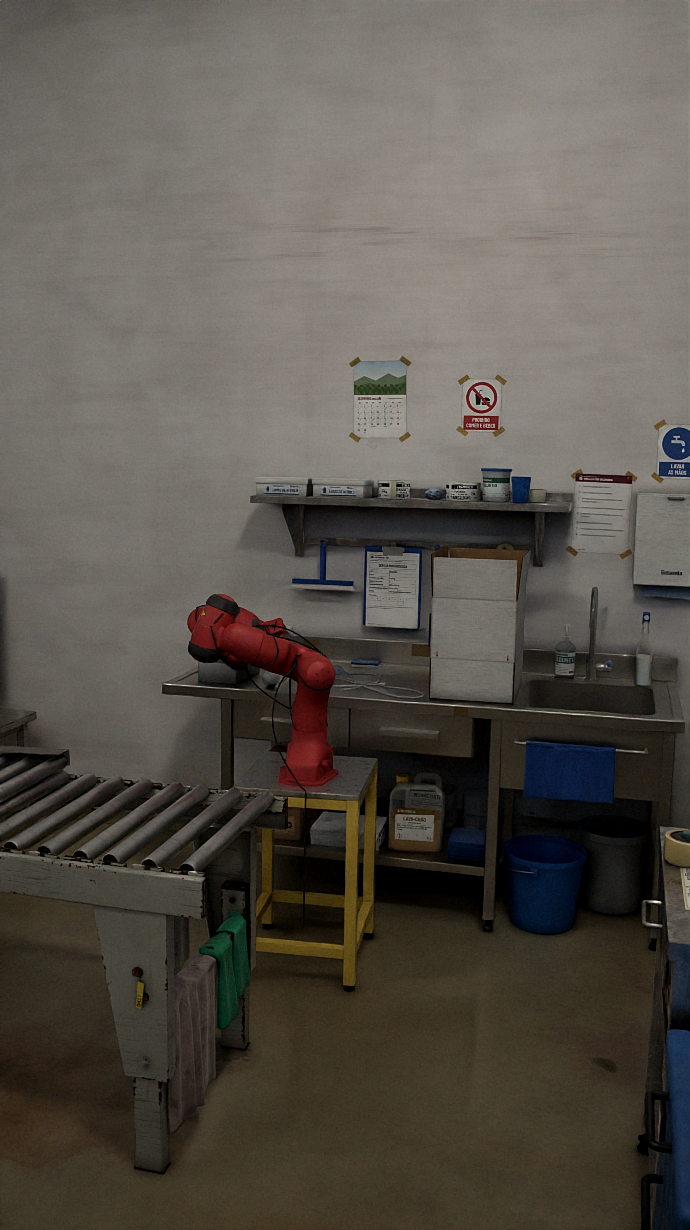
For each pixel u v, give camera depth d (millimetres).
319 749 3401
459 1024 3148
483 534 4277
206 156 4357
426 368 4249
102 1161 2487
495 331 4165
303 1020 3157
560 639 4254
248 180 4327
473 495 4062
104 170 4471
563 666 4126
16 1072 2844
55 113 4493
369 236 4237
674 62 3880
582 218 4032
